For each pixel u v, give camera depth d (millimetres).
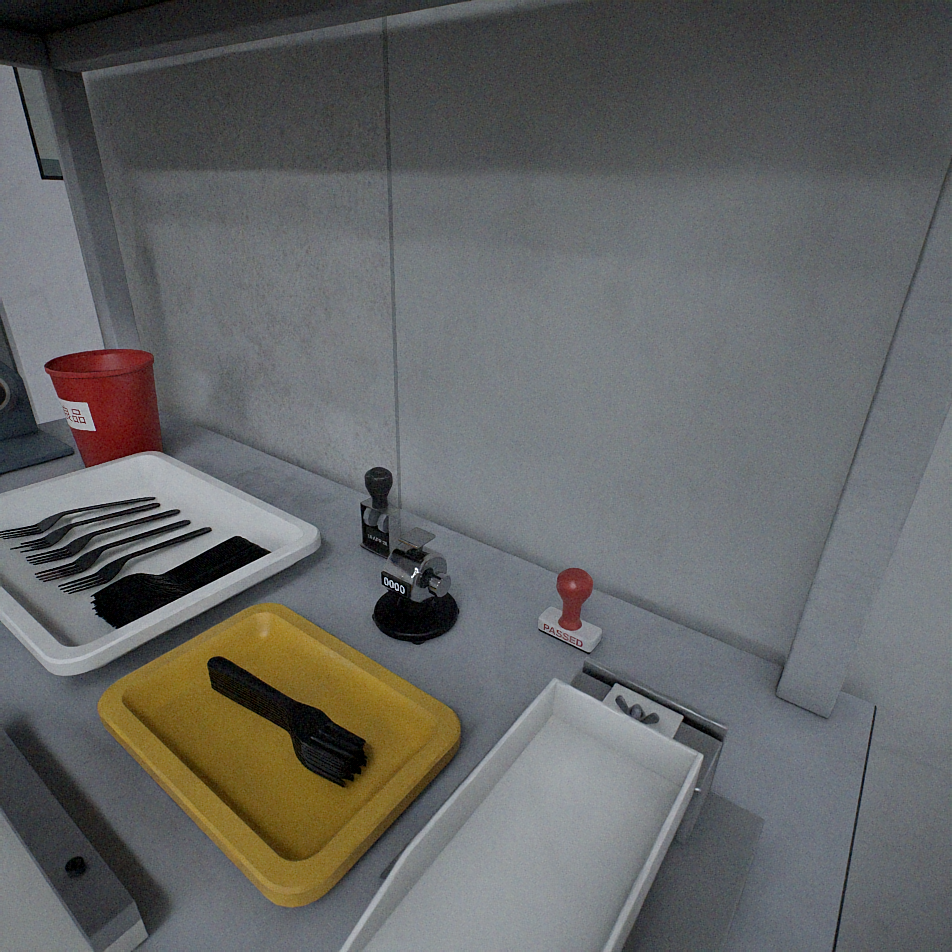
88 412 777
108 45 734
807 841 380
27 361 1928
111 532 684
